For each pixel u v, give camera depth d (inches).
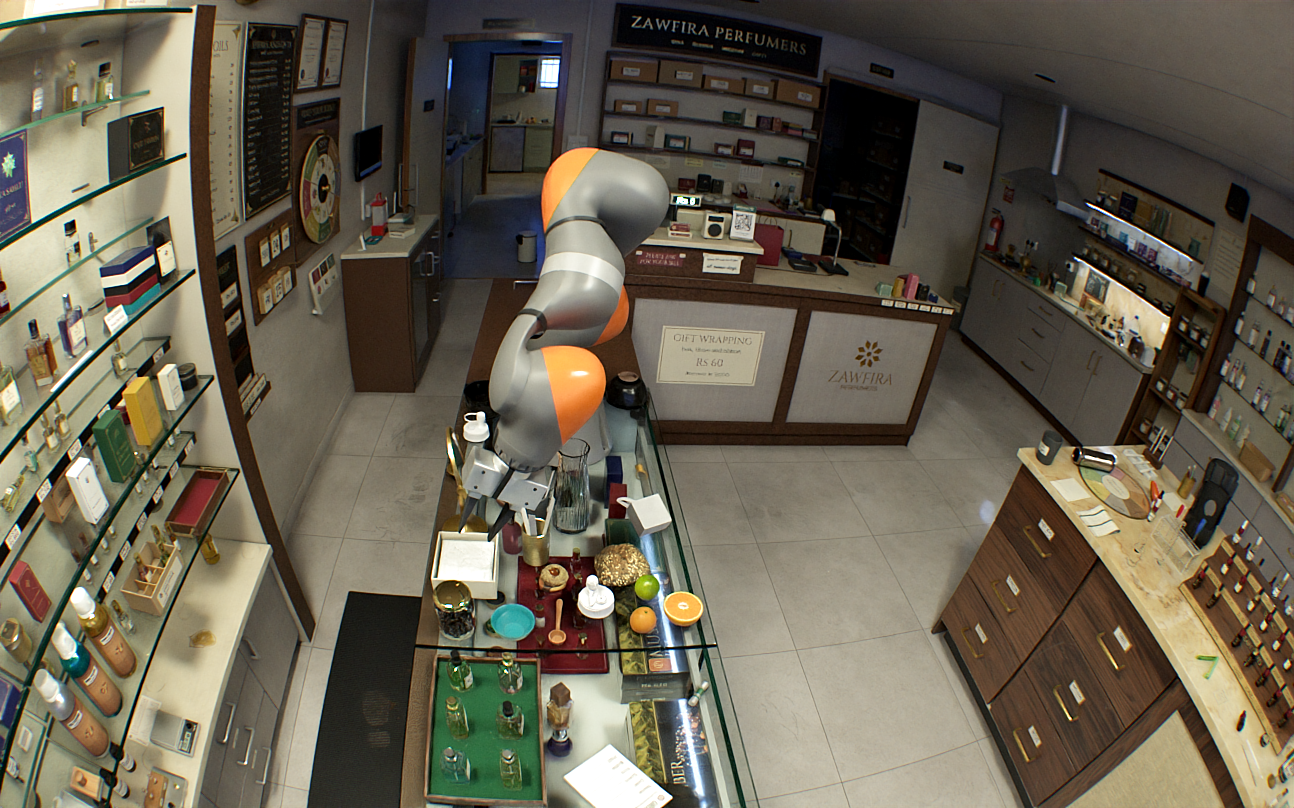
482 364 75.39
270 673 58.63
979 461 132.24
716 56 164.46
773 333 114.53
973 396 163.20
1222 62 32.60
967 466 129.80
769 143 182.59
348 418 121.03
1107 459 63.45
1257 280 77.57
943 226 202.57
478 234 245.91
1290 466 65.71
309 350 100.00
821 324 114.69
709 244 100.78
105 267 31.33
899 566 99.59
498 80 355.25
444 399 131.70
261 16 54.75
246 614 52.64
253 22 52.36
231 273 64.94
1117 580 47.50
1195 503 51.19
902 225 201.15
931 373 123.41
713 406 121.64
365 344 124.50
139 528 39.55
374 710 65.37
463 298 182.67
